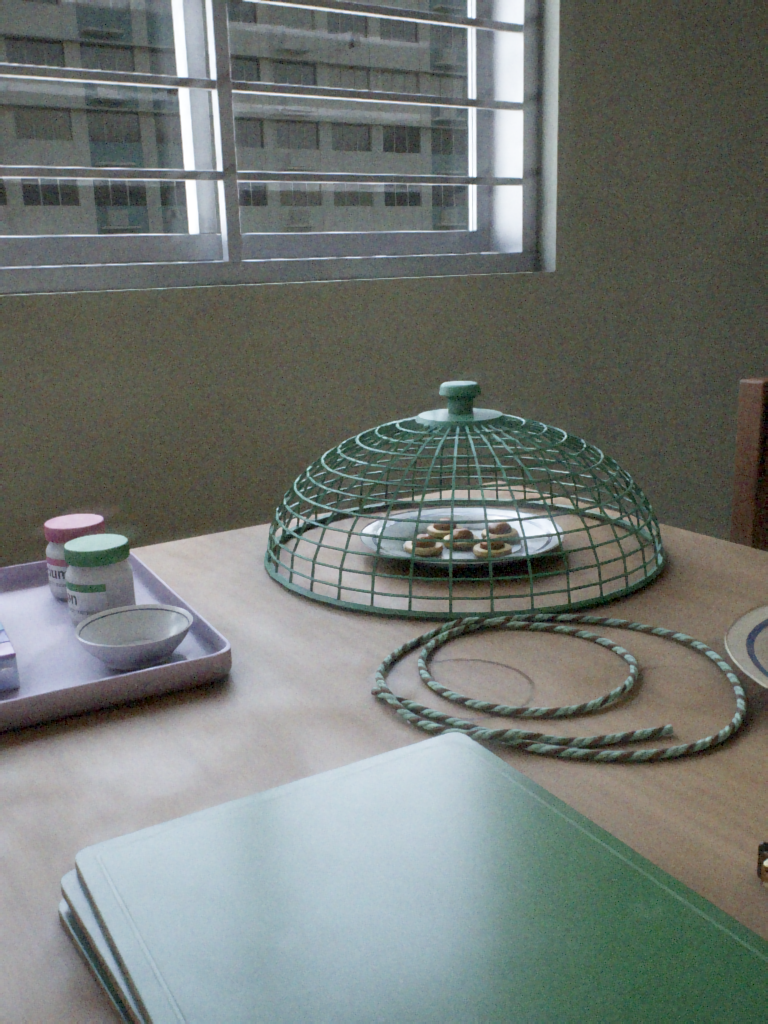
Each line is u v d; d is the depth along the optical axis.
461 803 0.473
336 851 0.438
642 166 1.810
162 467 1.417
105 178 1.347
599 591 0.834
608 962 0.364
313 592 0.831
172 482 1.430
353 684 0.666
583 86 1.698
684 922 0.384
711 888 0.442
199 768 0.561
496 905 0.398
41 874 0.468
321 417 1.545
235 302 1.428
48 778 0.556
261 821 0.463
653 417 1.960
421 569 0.907
